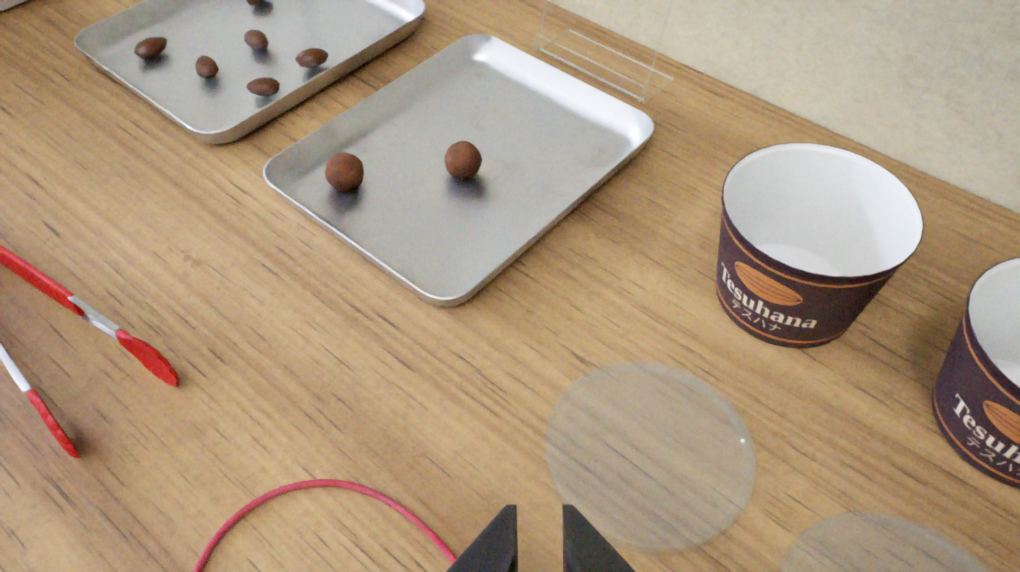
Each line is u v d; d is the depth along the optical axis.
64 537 0.378
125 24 0.618
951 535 0.380
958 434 0.398
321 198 0.516
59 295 0.443
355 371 0.435
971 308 0.399
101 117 0.568
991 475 0.395
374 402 0.423
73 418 0.417
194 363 0.439
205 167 0.537
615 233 0.500
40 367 0.437
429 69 0.583
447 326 0.454
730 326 0.455
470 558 0.104
